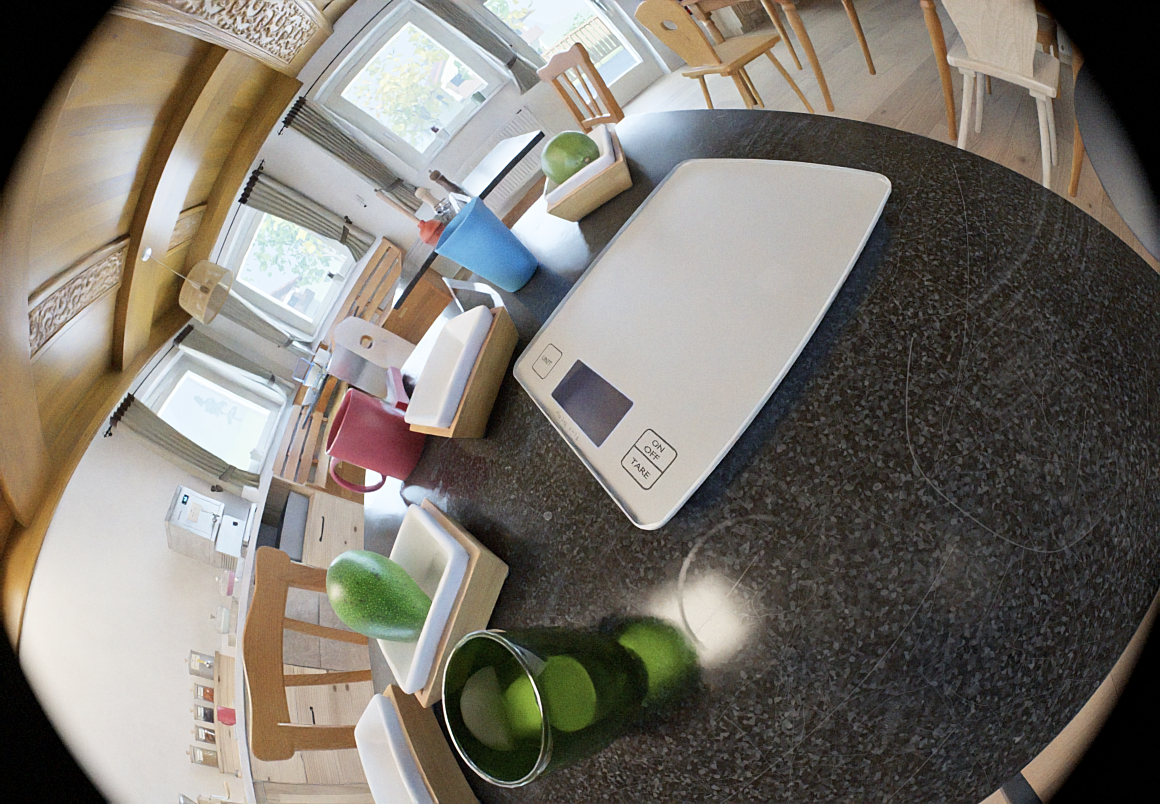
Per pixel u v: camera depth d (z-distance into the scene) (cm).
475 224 29.5
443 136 233.4
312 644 118.8
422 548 23.5
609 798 10.3
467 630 18.4
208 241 185.6
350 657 129.4
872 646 7.9
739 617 11.8
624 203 30.8
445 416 26.3
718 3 86.6
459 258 32.0
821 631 9.5
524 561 20.7
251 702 27.1
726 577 13.0
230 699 78.9
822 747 7.0
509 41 193.3
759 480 13.8
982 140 47.4
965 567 6.6
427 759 14.6
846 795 5.0
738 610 12.0
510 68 204.3
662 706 11.8
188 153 92.3
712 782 8.5
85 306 61.3
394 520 35.8
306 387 288.8
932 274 10.7
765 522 12.9
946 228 10.3
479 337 28.6
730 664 11.1
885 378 11.4
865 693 7.2
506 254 33.0
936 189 10.9
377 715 17.7
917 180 11.8
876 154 14.2
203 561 123.6
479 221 29.7
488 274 34.3
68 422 63.0
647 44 225.1
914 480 9.3
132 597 69.0
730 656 11.2
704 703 10.8
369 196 242.2
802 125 19.3
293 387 287.8
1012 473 6.3
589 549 18.1
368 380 43.8
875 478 10.5
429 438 37.2
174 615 88.8
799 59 132.4
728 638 11.7
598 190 31.2
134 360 135.7
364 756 16.0
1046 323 5.8
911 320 11.1
